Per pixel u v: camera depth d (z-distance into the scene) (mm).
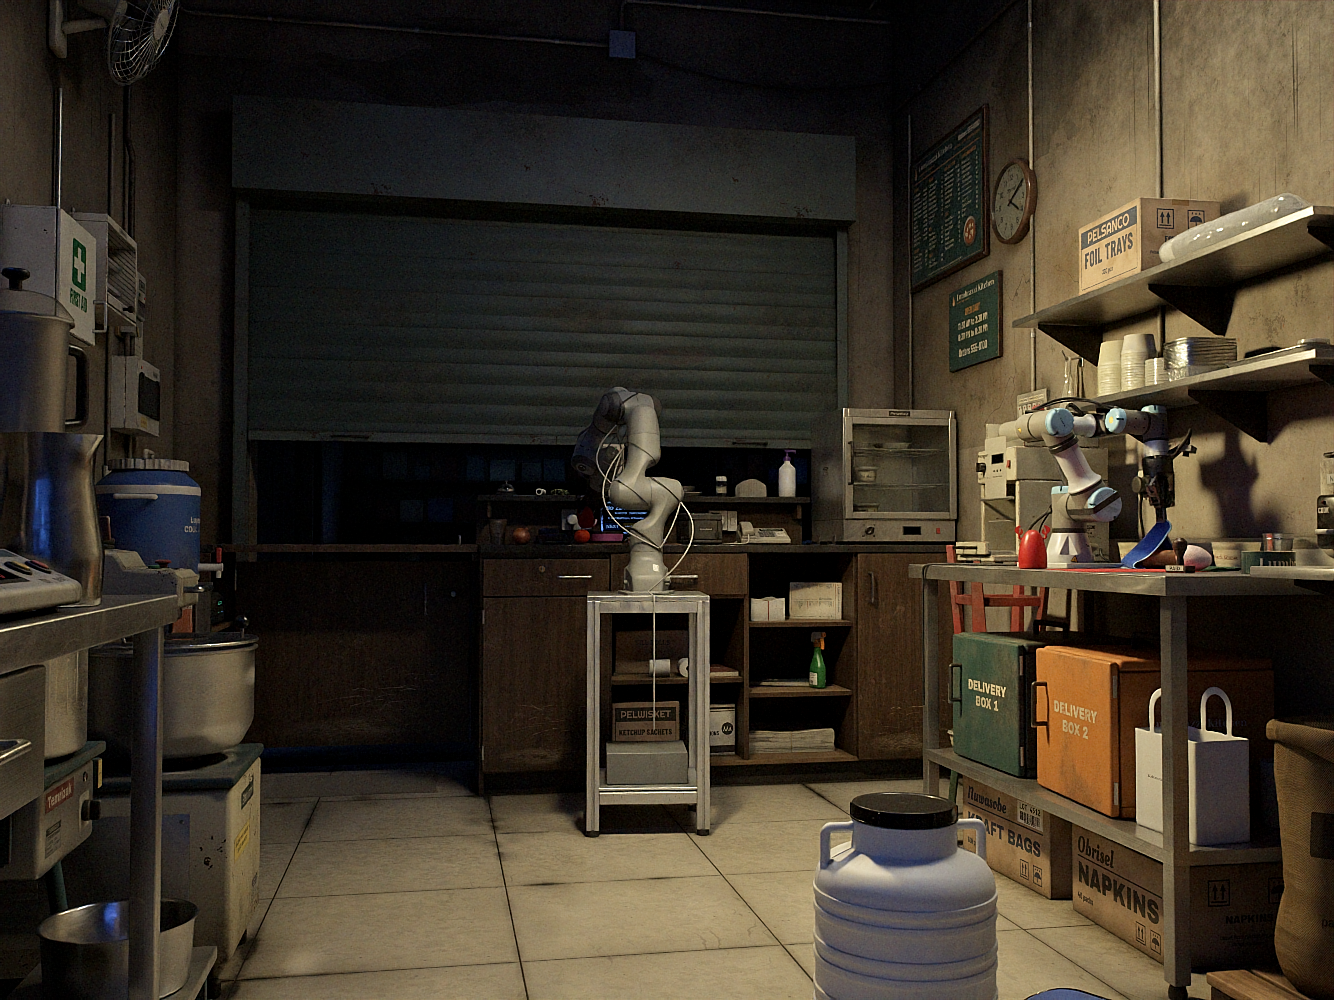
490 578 4438
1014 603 3943
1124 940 2813
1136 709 2751
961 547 3603
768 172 5280
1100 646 3118
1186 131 3393
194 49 5021
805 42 5530
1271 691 2799
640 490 3978
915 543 5297
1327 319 2850
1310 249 2819
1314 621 2886
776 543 4849
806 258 5464
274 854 3596
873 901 2129
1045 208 4180
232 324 5018
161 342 4737
